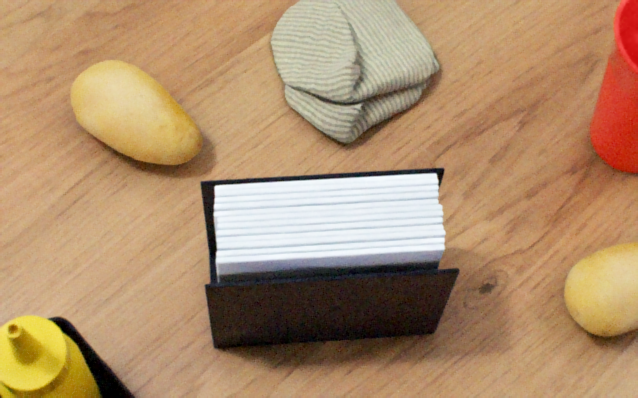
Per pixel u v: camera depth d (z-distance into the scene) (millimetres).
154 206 788
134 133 765
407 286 668
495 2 876
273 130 818
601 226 793
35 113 818
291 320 706
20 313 749
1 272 762
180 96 828
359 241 648
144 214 785
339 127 796
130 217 784
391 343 750
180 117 774
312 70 815
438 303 700
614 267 722
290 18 849
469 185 804
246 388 733
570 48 860
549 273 775
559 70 850
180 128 771
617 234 790
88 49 844
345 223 651
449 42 857
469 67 848
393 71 807
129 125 763
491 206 797
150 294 759
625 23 744
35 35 848
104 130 769
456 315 760
